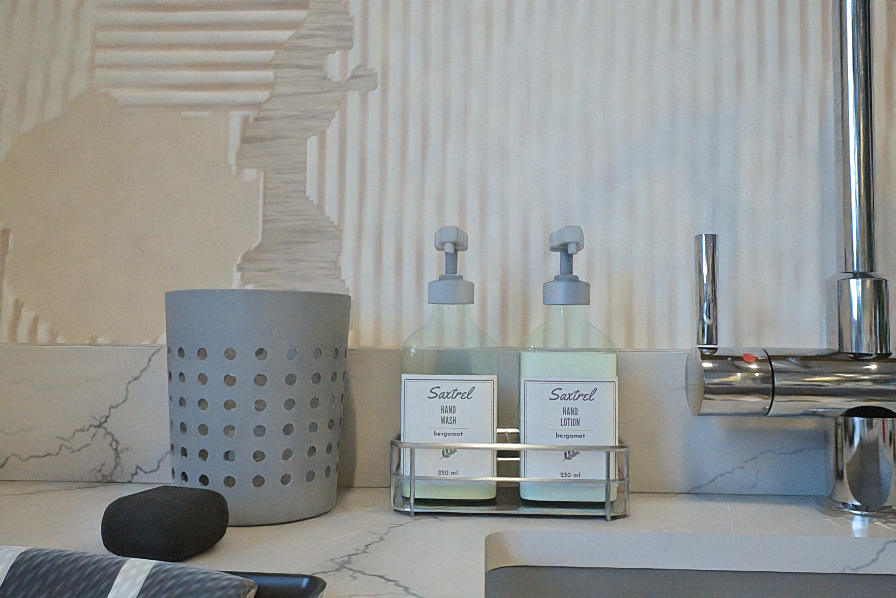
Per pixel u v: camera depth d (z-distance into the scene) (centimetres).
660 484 53.1
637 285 55.8
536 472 46.8
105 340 57.7
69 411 55.5
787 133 55.9
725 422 53.1
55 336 58.0
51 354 55.9
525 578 42.9
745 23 56.5
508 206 56.7
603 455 46.7
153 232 58.1
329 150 57.5
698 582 42.4
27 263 58.5
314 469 44.7
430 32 57.7
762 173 55.9
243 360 42.6
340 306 46.4
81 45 59.0
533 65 57.2
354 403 54.5
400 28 57.8
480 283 56.5
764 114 56.1
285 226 57.6
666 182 56.1
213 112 58.4
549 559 42.6
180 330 43.8
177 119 58.5
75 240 58.4
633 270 56.0
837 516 46.3
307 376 44.1
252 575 30.7
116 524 35.7
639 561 42.3
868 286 46.6
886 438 45.9
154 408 55.2
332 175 57.4
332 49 58.2
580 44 57.0
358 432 54.4
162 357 55.4
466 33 57.6
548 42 57.2
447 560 36.8
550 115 56.9
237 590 27.4
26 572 27.0
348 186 57.3
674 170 56.2
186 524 35.6
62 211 58.6
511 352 54.2
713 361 46.9
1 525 42.6
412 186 57.1
